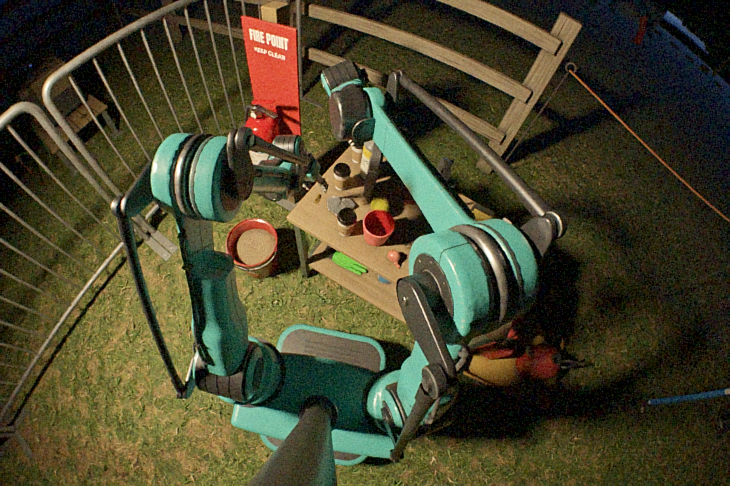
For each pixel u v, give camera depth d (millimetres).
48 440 888
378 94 417
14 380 967
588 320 1637
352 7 3418
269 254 1419
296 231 1132
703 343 1641
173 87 2235
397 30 1560
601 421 1318
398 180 1176
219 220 300
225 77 2347
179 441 1082
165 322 1341
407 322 247
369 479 1129
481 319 207
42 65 1280
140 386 1165
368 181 1022
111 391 1115
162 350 362
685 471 1107
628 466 1155
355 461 978
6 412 784
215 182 269
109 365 1174
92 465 907
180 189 266
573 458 1198
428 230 1084
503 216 1939
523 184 244
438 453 1214
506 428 1291
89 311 1277
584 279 1786
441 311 232
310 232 1028
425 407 213
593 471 1167
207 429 1138
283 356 652
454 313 214
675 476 1098
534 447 1243
